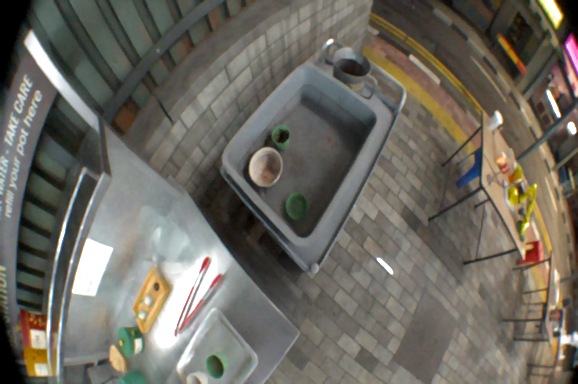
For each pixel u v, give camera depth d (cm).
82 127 23.5
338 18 94.2
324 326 123.4
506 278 113.2
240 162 59.2
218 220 85.6
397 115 69.7
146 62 35.0
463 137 168.1
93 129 19.0
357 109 59.5
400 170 156.2
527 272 106.1
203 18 45.8
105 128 22.9
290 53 80.5
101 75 23.8
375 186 152.5
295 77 61.3
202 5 39.9
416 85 190.1
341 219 58.9
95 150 17.2
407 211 145.2
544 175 148.6
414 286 127.1
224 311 48.9
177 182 55.7
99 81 23.8
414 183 152.2
